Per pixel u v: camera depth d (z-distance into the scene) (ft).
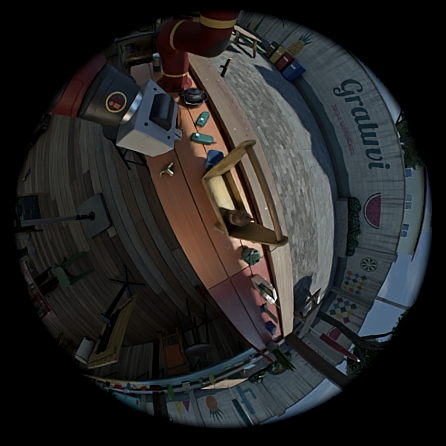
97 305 2.831
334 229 10.499
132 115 0.300
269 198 0.773
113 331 1.312
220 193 1.603
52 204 1.766
